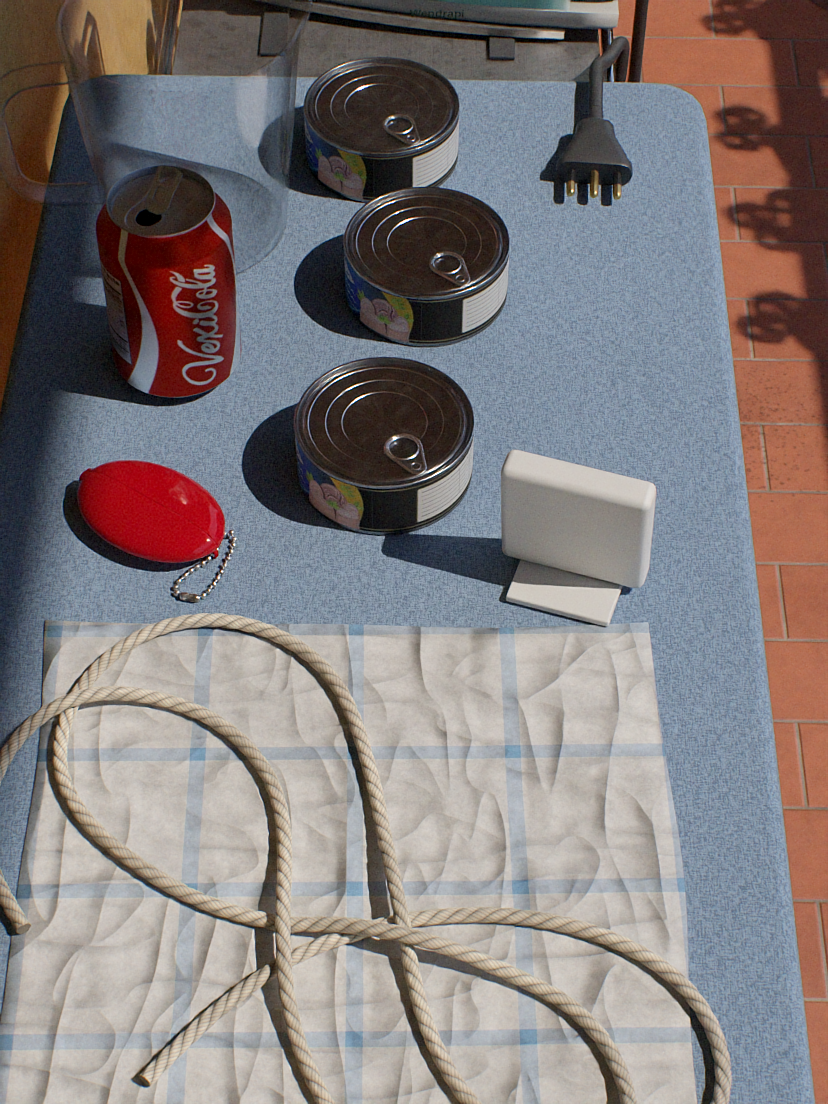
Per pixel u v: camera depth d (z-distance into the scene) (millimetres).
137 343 1046
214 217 1013
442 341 1104
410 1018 853
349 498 1005
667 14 2788
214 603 993
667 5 2801
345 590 999
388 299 1087
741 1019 853
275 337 1111
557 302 1129
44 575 1004
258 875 896
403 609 991
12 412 1074
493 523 1027
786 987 863
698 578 1005
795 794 1981
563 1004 850
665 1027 850
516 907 886
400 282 1088
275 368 1096
